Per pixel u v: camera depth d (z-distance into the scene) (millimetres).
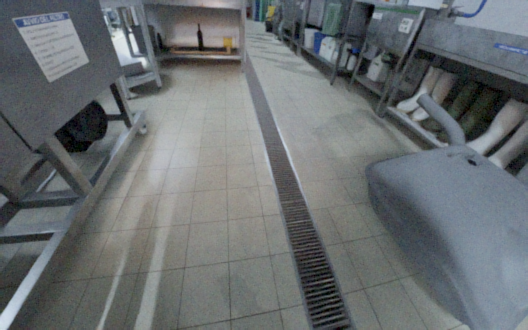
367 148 1369
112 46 788
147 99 1675
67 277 614
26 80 425
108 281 621
